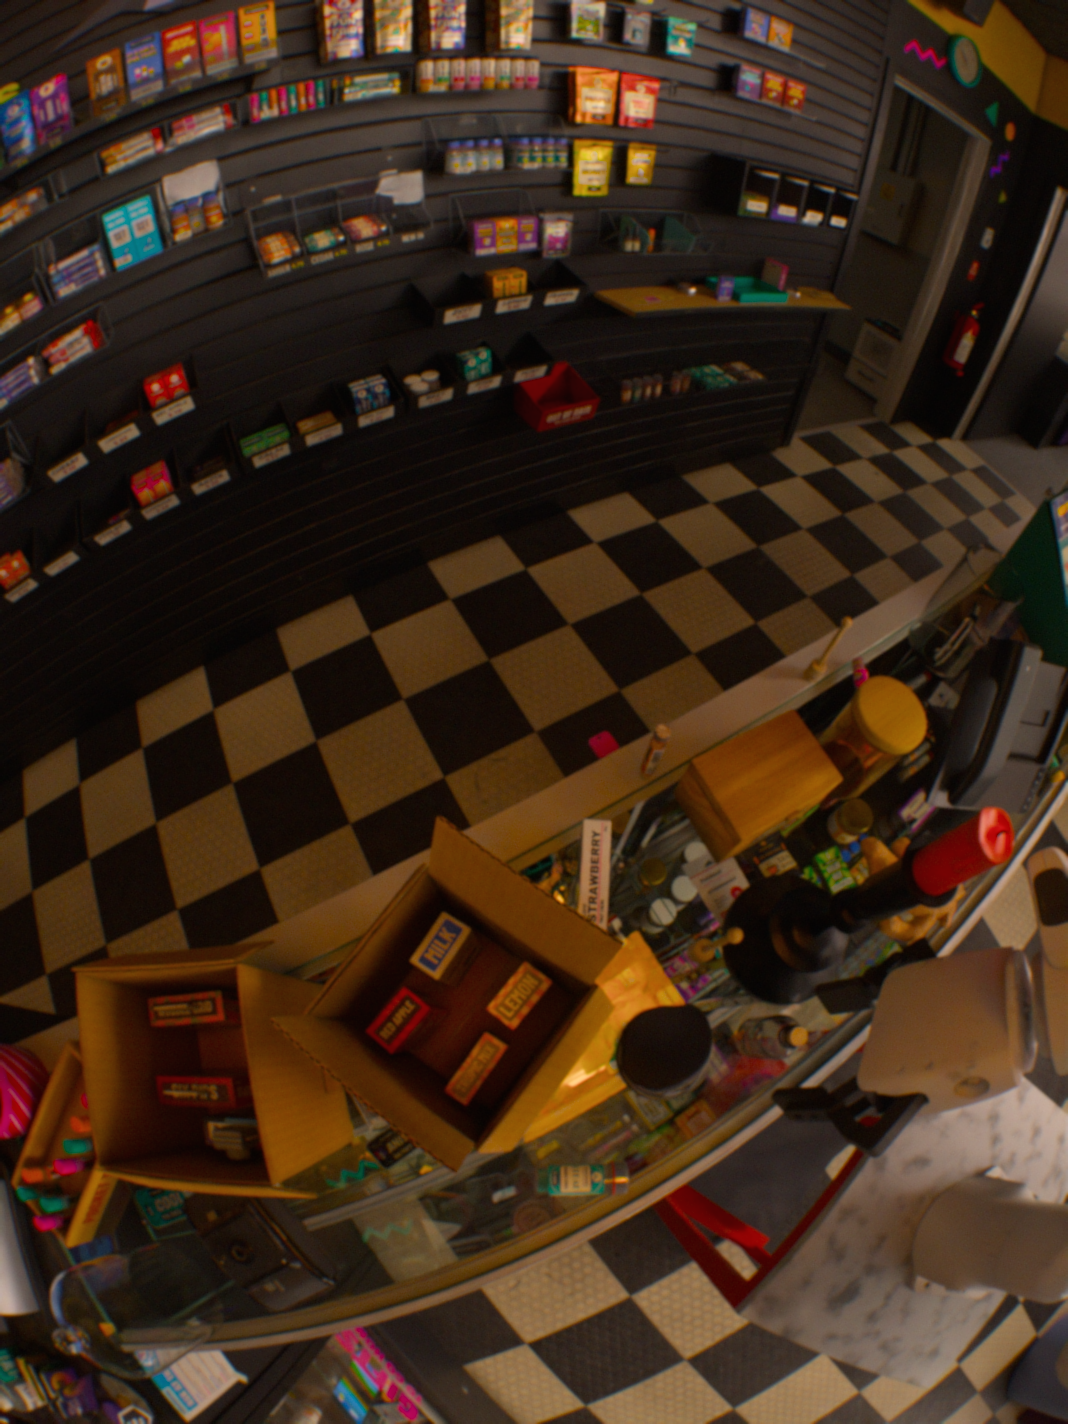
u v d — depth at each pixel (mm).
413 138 804
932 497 2489
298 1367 421
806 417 2768
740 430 2290
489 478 1866
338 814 1544
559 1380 762
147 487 1086
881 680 504
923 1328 296
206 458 1239
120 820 1484
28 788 1505
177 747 1622
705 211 1291
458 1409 589
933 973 282
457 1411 579
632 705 1753
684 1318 868
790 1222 1002
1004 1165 405
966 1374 542
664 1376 761
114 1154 243
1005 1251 252
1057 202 1222
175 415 986
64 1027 407
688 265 1450
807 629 1942
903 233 2199
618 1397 724
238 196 736
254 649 1821
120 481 1122
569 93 794
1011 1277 220
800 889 466
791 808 491
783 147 1112
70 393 857
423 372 1400
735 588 2022
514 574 2010
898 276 2500
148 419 940
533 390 1639
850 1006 350
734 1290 399
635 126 919
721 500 2287
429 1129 264
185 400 963
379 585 1972
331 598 1905
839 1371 694
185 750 1619
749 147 1084
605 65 751
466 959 443
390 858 1489
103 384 901
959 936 498
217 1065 416
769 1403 661
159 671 1675
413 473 1681
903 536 2278
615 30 648
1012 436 3168
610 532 2142
